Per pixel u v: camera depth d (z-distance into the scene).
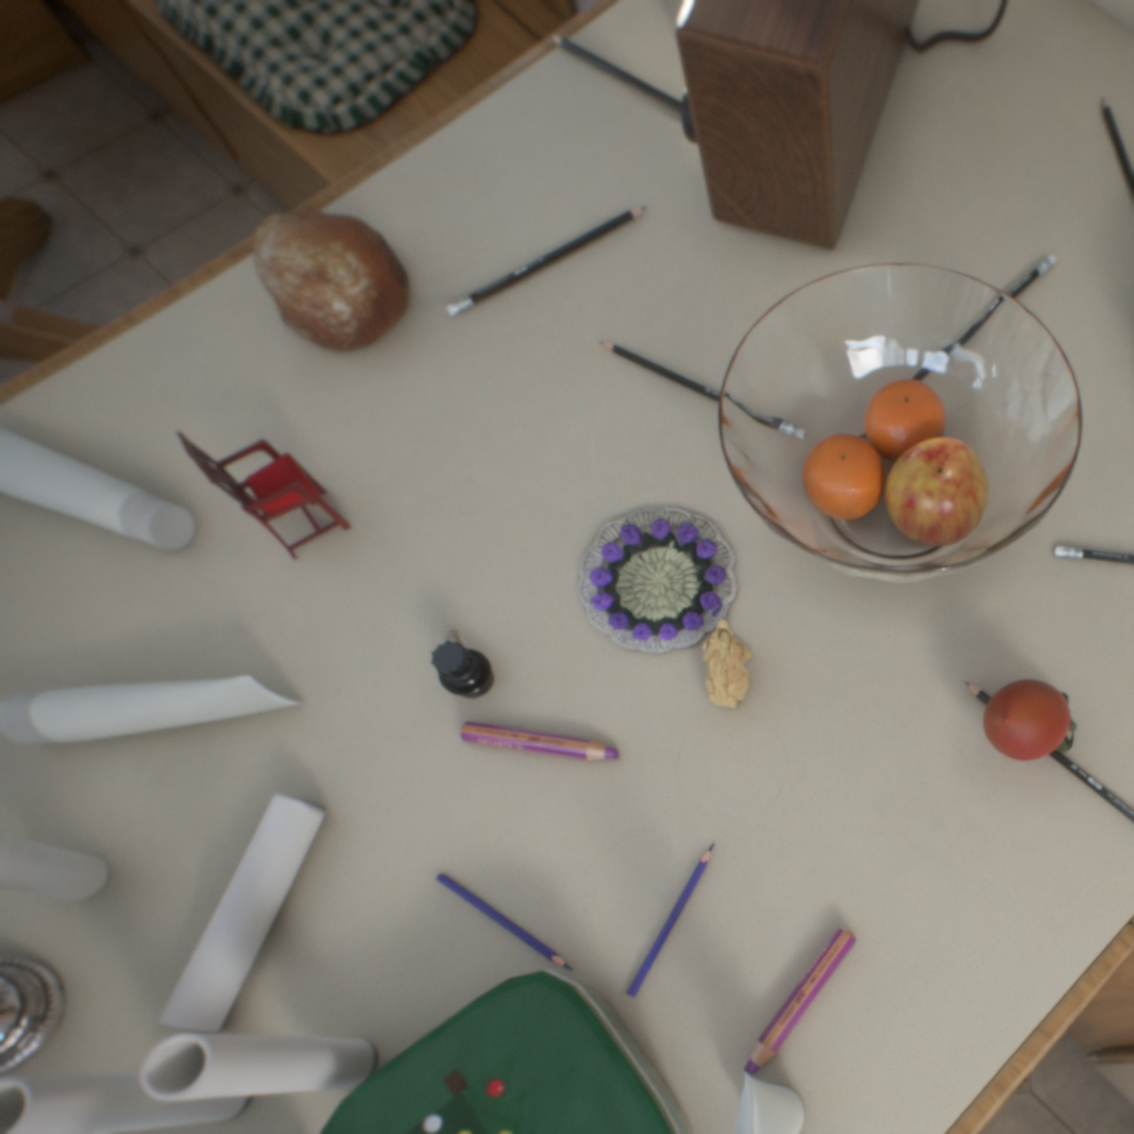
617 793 0.660
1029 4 0.882
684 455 0.742
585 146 0.830
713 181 0.763
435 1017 0.614
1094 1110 1.465
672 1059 0.607
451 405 0.753
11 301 1.879
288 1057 0.519
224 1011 0.601
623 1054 0.547
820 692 0.684
